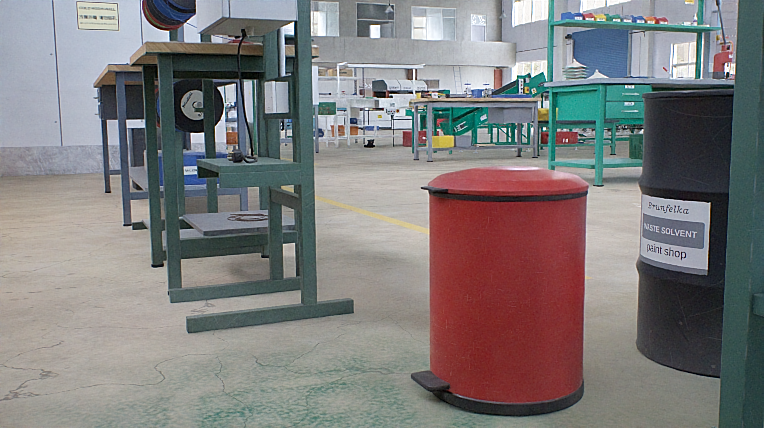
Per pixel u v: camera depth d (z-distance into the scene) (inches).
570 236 54.43
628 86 230.24
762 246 33.57
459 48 1566.71
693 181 61.47
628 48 1293.71
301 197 80.01
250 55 93.97
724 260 60.76
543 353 54.35
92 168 312.43
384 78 1571.33
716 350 61.85
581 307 56.76
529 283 53.44
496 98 377.17
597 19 246.65
